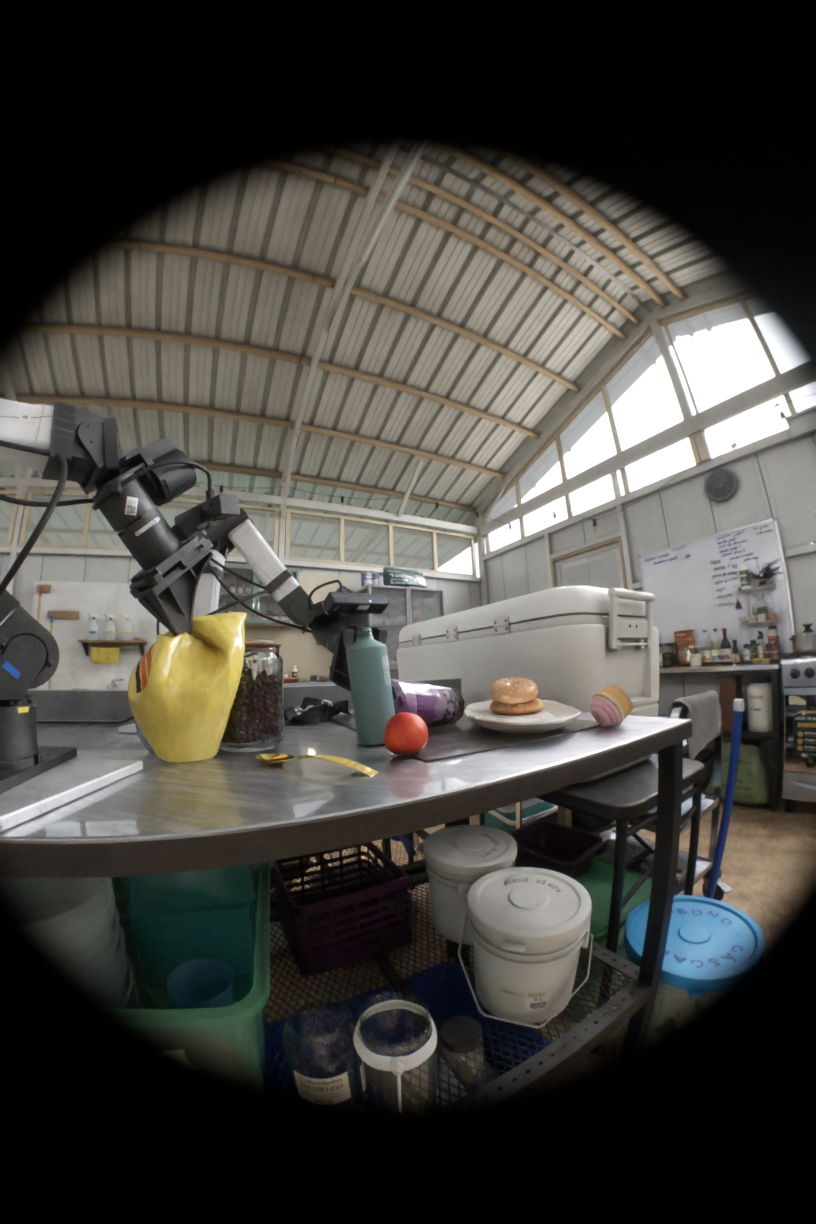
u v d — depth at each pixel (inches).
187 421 127.13
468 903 21.86
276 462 156.93
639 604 37.16
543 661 34.65
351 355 116.72
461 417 149.78
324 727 27.06
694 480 101.53
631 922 25.83
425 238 83.25
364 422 144.94
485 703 30.18
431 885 29.33
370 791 12.56
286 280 88.76
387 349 116.75
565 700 32.48
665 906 19.21
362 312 102.88
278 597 27.82
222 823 9.47
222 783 13.17
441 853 29.42
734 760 28.99
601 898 33.30
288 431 141.84
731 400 85.31
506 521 183.73
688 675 105.09
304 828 10.07
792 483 74.56
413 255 87.77
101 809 9.45
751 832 58.27
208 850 8.83
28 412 10.35
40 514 137.00
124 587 125.69
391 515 181.14
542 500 161.33
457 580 197.08
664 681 112.62
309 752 18.81
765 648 78.49
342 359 117.64
